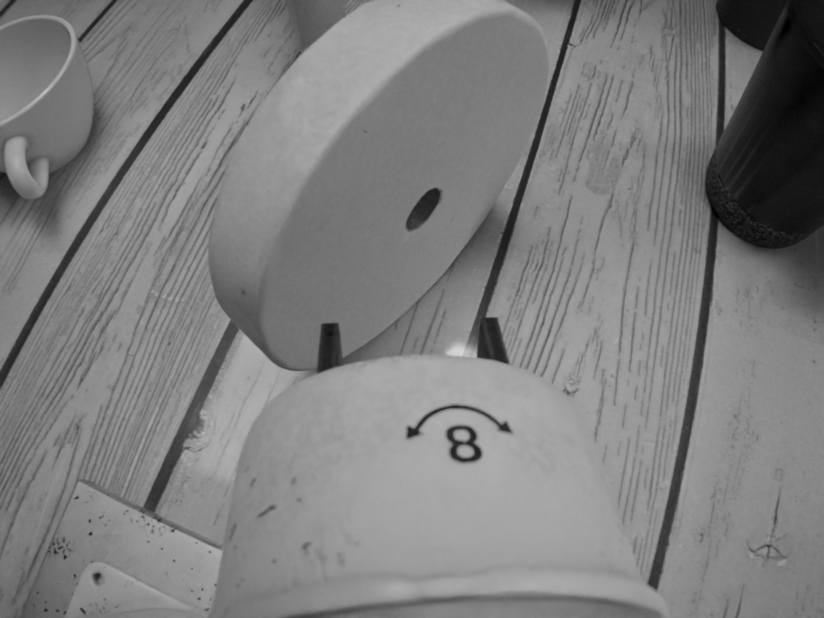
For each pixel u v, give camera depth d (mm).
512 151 241
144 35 362
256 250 150
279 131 141
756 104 232
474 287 280
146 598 206
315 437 96
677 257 286
